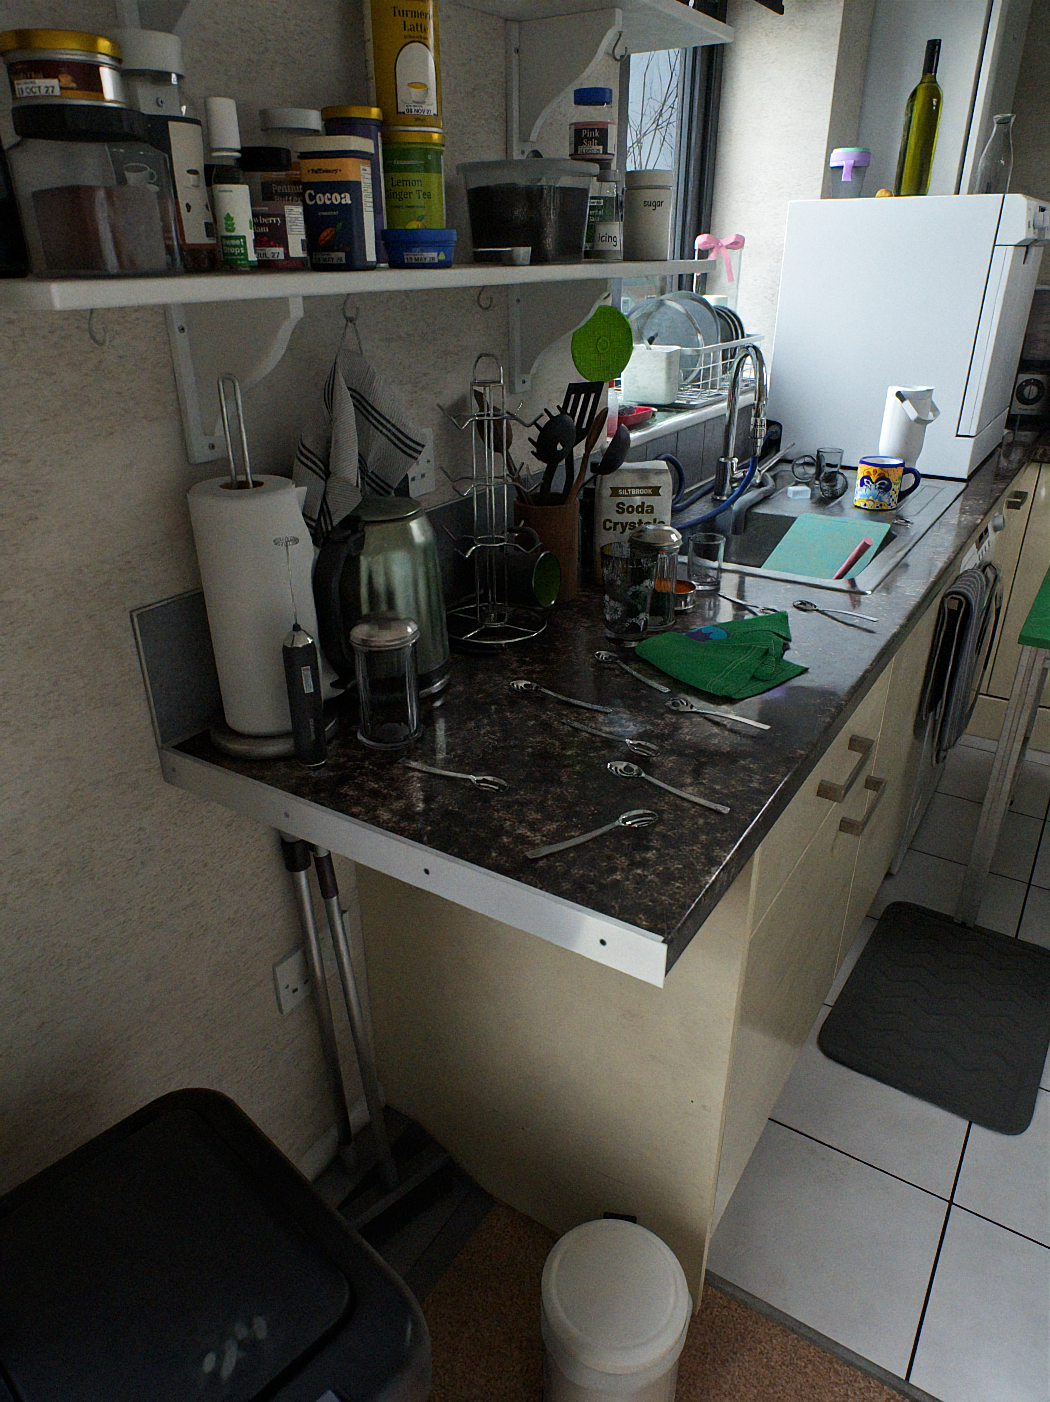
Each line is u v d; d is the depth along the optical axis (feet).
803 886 4.218
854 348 7.236
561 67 4.073
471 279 3.281
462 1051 4.710
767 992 4.089
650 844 2.843
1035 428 9.263
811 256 7.157
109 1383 2.351
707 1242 4.284
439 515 4.483
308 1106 4.764
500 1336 4.410
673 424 6.417
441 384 4.305
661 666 3.975
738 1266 4.706
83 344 2.828
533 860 2.773
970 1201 5.018
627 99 6.994
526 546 4.649
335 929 4.294
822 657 4.130
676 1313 3.649
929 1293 4.584
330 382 3.327
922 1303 4.536
